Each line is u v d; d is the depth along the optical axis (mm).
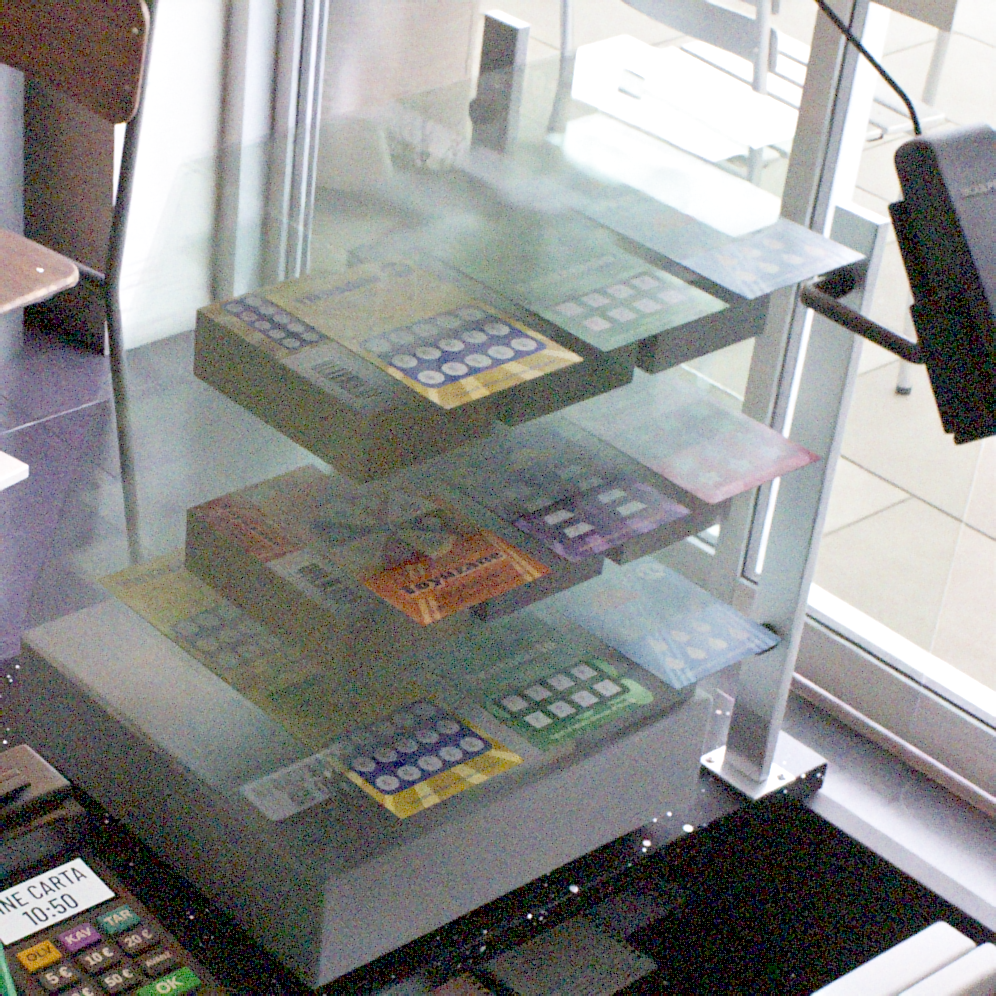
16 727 1447
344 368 1113
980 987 1330
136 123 3175
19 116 3826
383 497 1180
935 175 1095
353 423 1087
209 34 3861
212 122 3952
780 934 1499
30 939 1250
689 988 1474
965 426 1108
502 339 1084
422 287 1122
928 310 1107
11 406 3916
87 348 4078
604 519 1171
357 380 1104
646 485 1197
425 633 1180
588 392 1165
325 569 1176
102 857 1355
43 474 3753
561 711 1228
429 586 1120
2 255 3305
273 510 1168
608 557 1255
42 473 3756
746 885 1509
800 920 1481
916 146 1098
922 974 1336
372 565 1132
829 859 1445
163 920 1315
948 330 1101
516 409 1139
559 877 1354
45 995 1222
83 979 1233
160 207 3973
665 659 1267
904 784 3203
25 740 1438
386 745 1201
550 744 1206
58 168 4001
